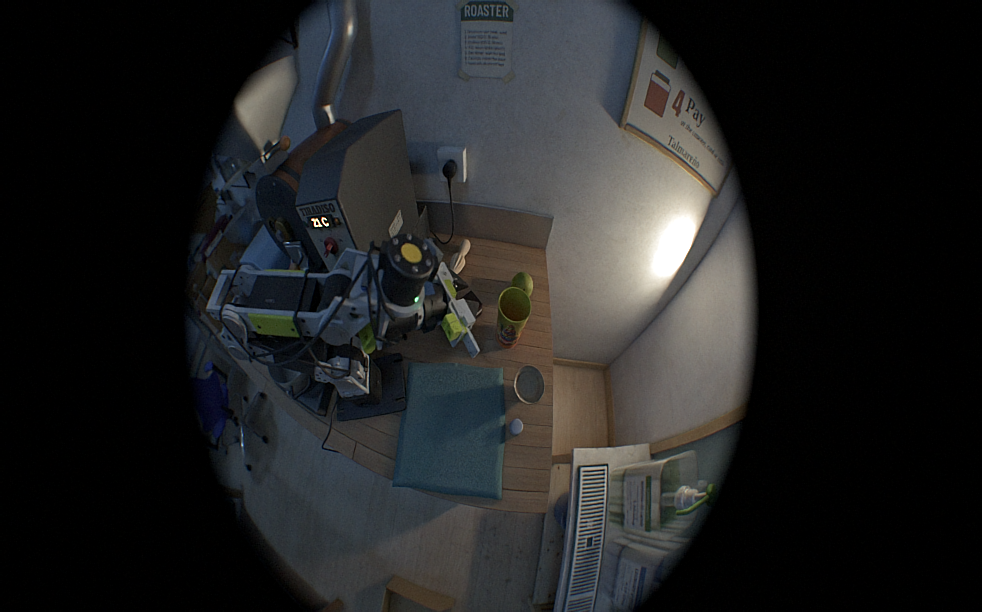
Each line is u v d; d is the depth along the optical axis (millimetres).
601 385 1274
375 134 310
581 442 1100
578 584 408
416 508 943
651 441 684
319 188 258
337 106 425
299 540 680
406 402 460
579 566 456
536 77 346
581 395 1253
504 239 721
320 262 434
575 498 609
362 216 332
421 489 369
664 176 381
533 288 628
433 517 922
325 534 762
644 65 209
